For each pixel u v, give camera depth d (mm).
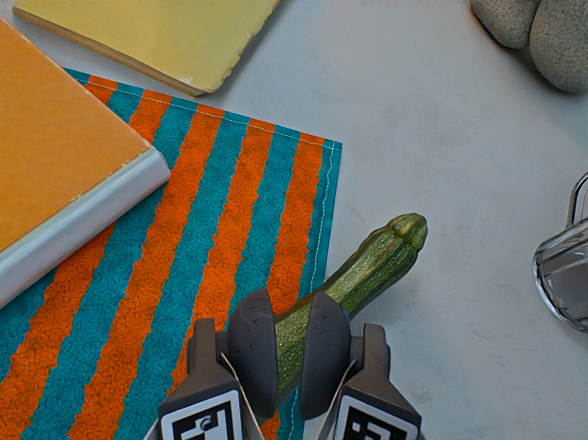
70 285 202
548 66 339
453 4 402
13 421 172
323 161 272
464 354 233
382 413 87
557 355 245
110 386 185
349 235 254
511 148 322
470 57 367
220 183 247
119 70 277
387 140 298
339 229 254
